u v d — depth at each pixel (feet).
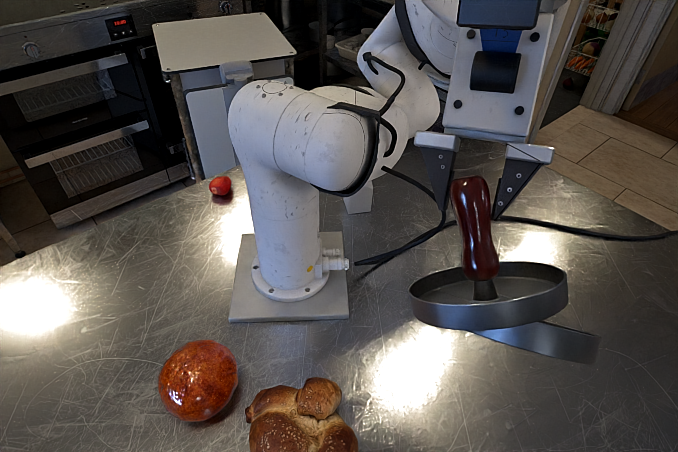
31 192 7.255
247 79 4.243
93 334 1.995
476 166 3.044
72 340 1.969
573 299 2.206
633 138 8.965
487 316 0.897
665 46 8.898
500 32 0.902
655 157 8.467
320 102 1.467
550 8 0.948
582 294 2.231
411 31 2.048
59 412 1.730
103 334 1.996
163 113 6.462
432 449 1.662
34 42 4.943
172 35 4.948
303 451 1.445
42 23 4.888
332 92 1.802
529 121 0.967
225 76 4.263
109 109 5.909
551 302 0.908
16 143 5.382
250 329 2.035
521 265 1.182
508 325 0.892
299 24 7.576
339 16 8.226
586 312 2.149
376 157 1.496
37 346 1.942
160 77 6.135
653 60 8.960
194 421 1.668
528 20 0.734
